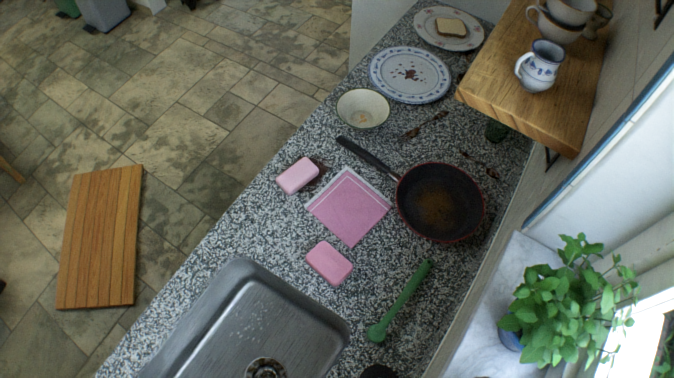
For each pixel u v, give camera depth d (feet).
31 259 5.948
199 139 7.203
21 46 8.898
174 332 2.862
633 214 1.533
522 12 2.250
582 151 1.698
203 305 3.106
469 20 4.433
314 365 3.281
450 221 3.172
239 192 6.657
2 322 5.350
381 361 2.649
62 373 5.045
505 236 2.537
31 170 6.866
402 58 4.092
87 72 8.204
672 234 1.291
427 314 2.814
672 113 1.090
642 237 1.537
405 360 2.651
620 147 1.344
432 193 3.294
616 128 1.300
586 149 1.644
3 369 4.958
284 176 3.257
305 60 8.238
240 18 9.003
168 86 7.895
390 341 2.719
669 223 1.351
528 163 3.147
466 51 4.213
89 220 6.210
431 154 3.509
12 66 8.498
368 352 2.681
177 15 9.146
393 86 3.883
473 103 1.912
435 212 3.208
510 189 3.157
